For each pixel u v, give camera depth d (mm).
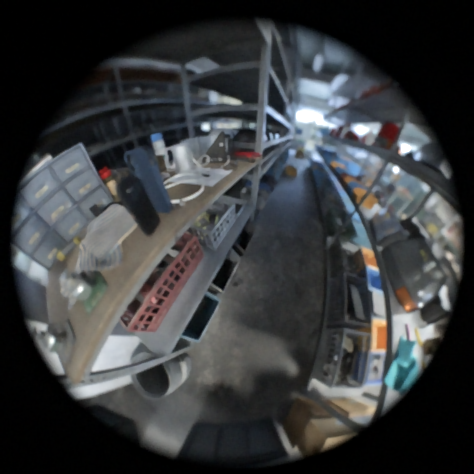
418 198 959
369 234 567
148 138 2679
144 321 346
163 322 456
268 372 586
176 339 421
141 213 183
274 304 927
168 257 677
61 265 153
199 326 713
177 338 428
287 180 2494
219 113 784
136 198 165
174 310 499
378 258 444
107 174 271
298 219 1609
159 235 225
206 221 763
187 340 650
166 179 422
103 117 730
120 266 176
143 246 207
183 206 287
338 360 390
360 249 889
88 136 1097
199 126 4324
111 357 271
